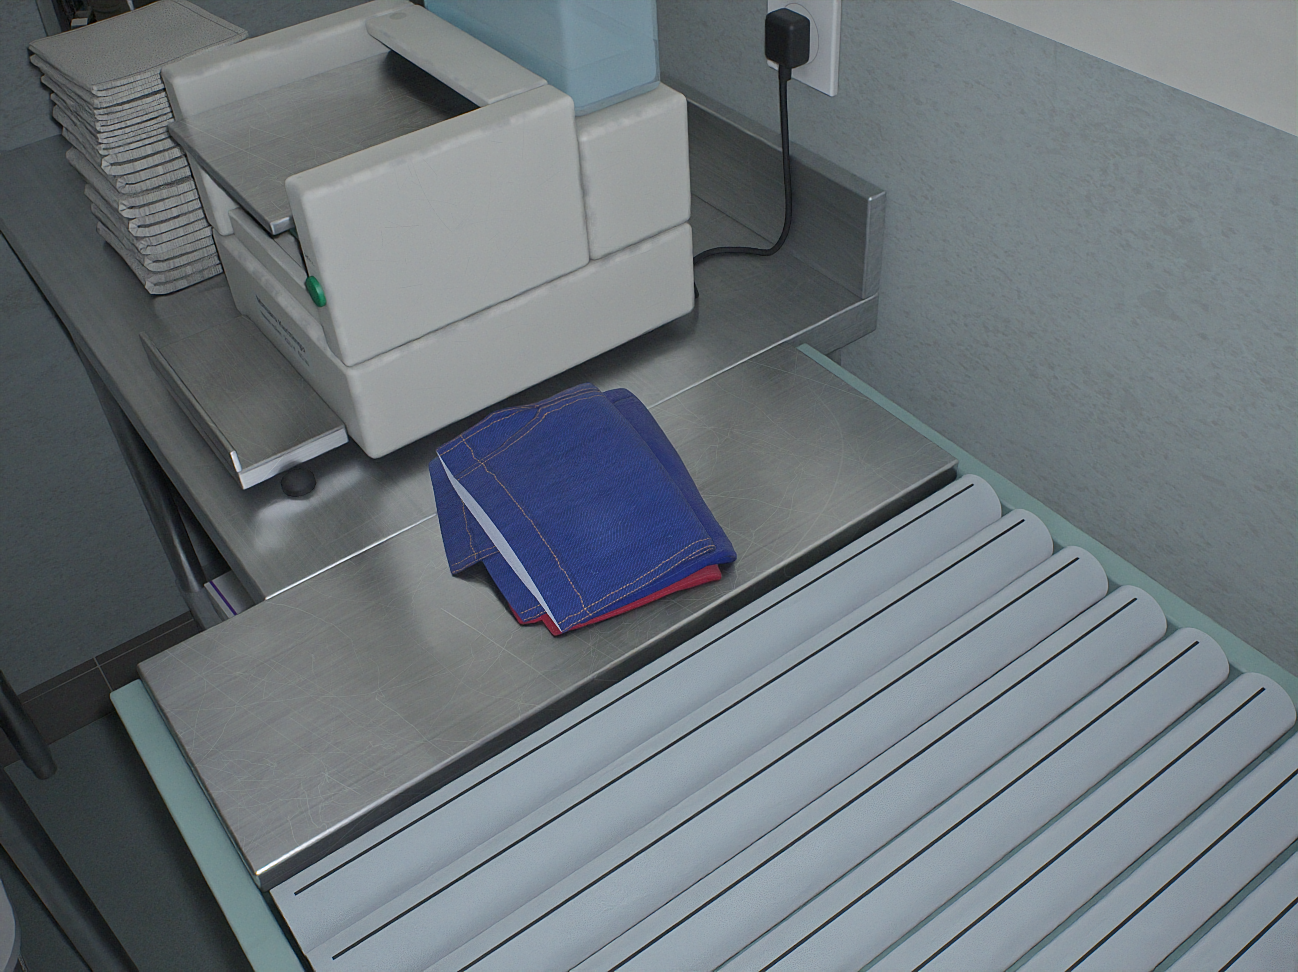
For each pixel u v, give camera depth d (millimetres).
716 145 1195
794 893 690
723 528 886
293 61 1008
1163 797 711
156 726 798
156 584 1874
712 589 844
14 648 1784
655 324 1070
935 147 996
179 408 1053
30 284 1531
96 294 1190
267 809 734
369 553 886
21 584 1738
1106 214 887
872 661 807
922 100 985
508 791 739
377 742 766
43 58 1112
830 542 879
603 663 802
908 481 911
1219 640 805
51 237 1273
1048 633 829
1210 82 776
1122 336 924
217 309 1159
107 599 1836
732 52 1154
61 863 1259
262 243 998
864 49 1013
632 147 955
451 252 907
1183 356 886
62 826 1801
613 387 1043
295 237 1050
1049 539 874
